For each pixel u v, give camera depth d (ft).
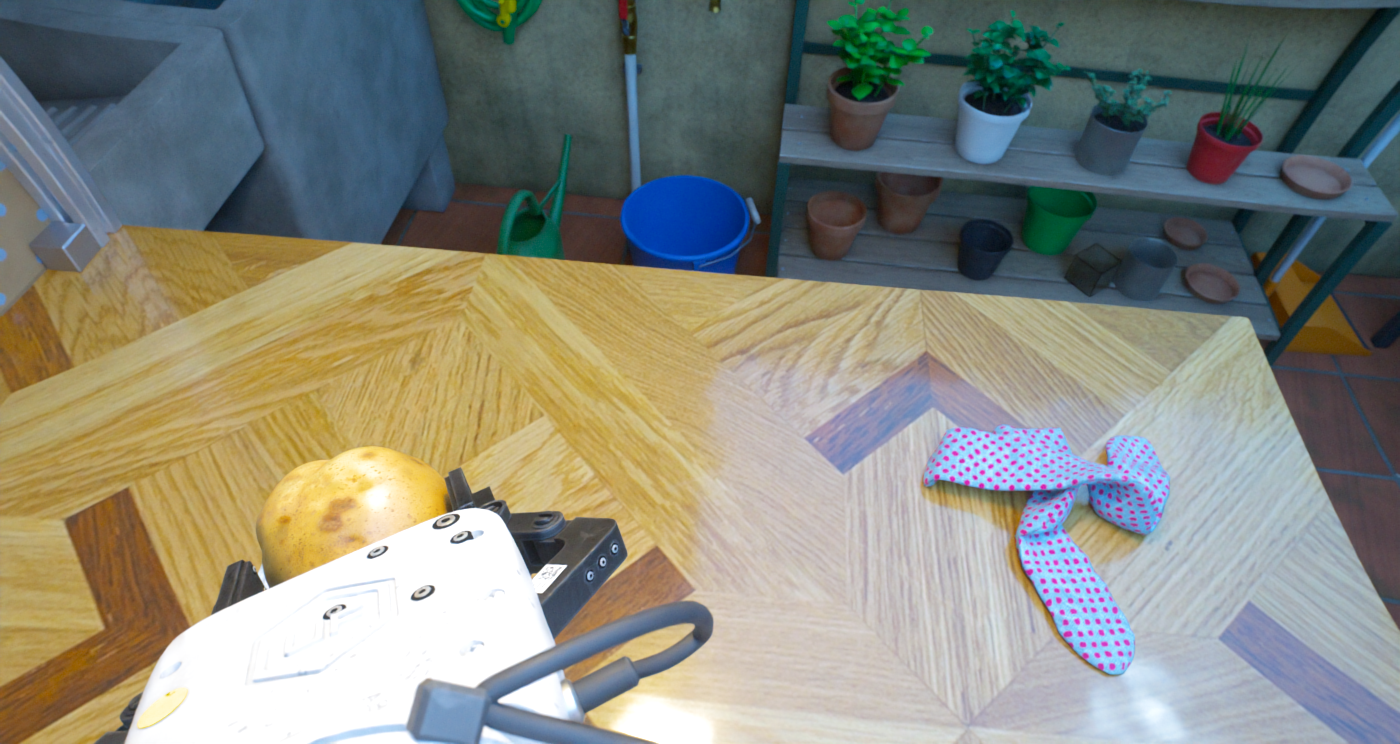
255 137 4.598
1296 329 6.324
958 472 2.459
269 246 3.116
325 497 0.995
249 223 5.302
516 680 0.501
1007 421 2.687
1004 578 2.337
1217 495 2.529
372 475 1.016
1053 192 6.934
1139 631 2.247
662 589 2.287
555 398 2.695
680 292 3.020
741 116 7.132
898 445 2.614
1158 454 2.621
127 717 0.790
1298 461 2.618
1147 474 2.480
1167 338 2.940
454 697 0.482
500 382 2.732
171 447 2.536
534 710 0.585
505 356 2.803
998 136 5.525
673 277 3.069
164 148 3.894
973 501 2.493
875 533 2.415
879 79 5.421
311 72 5.066
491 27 6.432
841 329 2.924
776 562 2.347
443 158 7.580
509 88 7.203
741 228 6.619
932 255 6.876
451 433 2.598
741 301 2.999
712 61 6.788
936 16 6.295
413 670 0.615
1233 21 6.037
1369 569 5.670
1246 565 2.381
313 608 0.744
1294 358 6.883
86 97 4.468
